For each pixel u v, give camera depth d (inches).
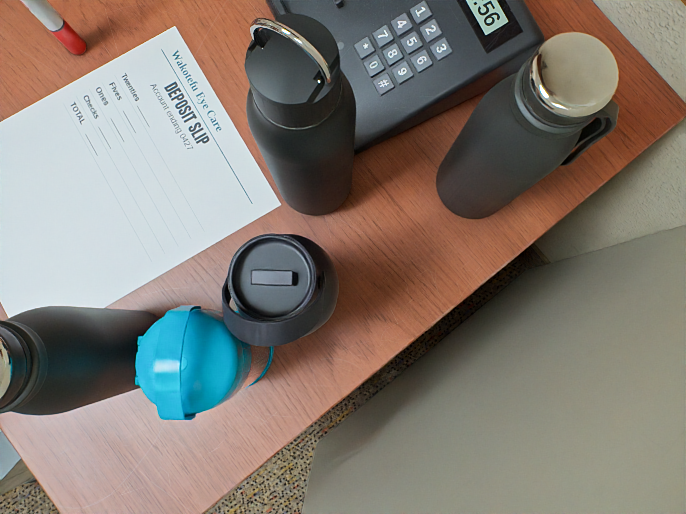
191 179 21.52
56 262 21.14
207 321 14.03
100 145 21.68
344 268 21.15
